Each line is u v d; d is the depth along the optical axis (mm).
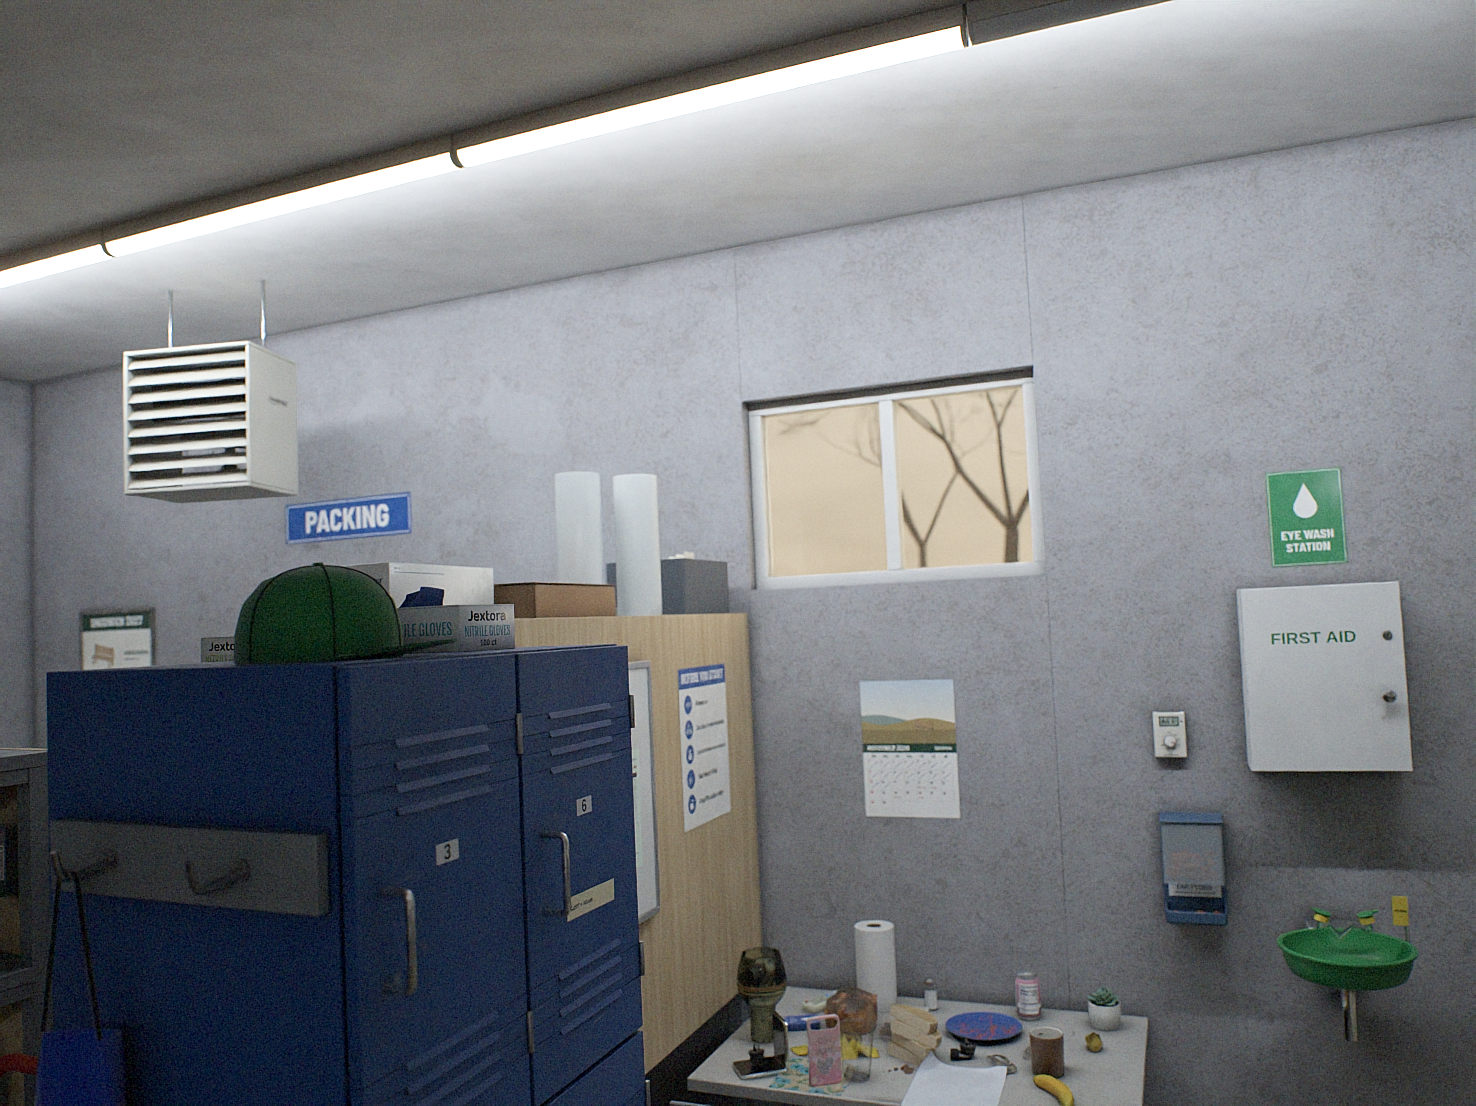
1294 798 2778
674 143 2680
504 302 3783
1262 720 2681
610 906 1540
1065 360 3045
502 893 1301
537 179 2858
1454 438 2670
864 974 3028
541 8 2061
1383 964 2371
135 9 1985
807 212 3178
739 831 3200
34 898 1800
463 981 1220
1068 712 3005
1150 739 2919
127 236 2989
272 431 3477
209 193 2835
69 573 4600
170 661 4343
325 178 2714
